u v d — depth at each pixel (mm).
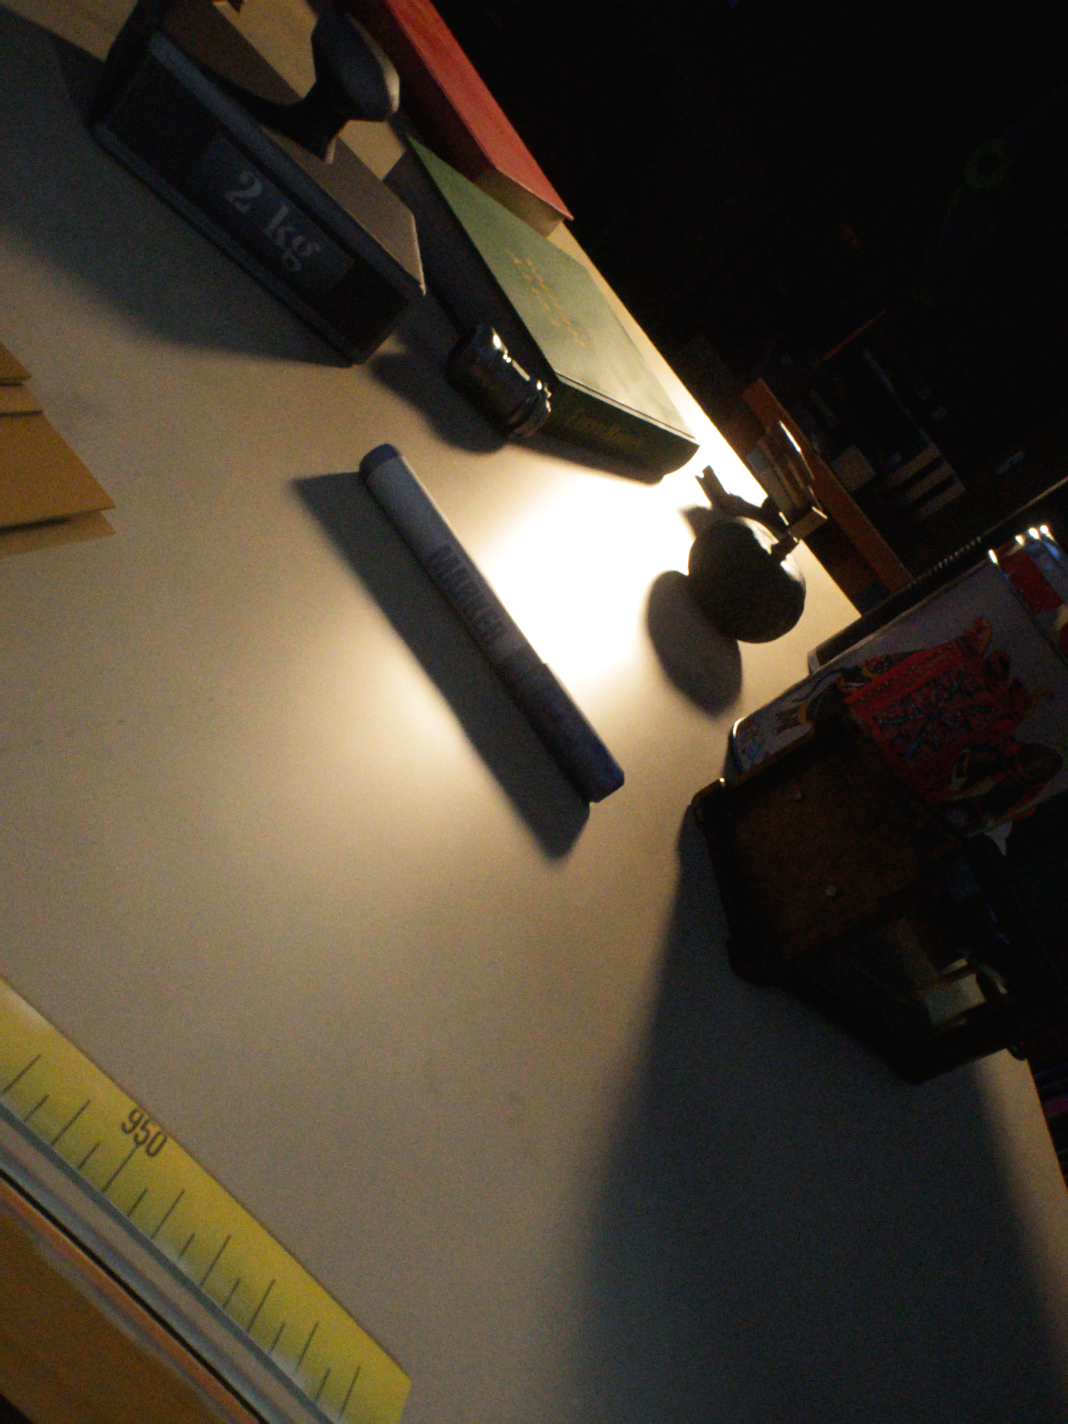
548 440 535
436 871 258
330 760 251
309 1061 196
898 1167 367
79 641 212
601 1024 276
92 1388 157
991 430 5671
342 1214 184
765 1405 244
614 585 488
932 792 433
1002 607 418
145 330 297
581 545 483
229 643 247
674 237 5608
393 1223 191
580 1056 261
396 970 227
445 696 310
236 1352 159
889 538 1962
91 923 178
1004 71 5092
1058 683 405
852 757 378
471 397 480
